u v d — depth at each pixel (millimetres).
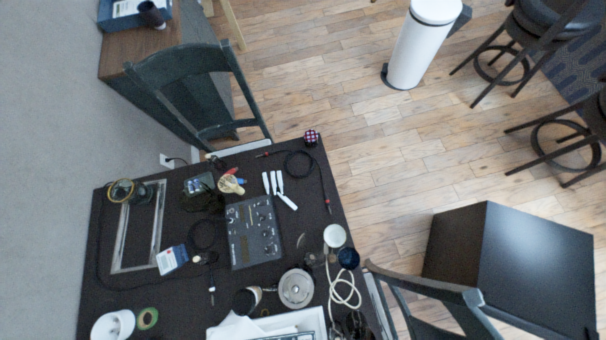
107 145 905
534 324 790
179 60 740
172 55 720
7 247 545
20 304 541
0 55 630
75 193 734
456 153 1560
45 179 660
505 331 1184
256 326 587
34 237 600
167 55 715
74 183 739
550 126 1594
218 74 1493
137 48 974
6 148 591
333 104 1767
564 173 1468
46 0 807
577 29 1085
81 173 771
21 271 558
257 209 664
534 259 852
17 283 546
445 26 1261
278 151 778
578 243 863
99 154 858
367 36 2011
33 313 560
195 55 736
